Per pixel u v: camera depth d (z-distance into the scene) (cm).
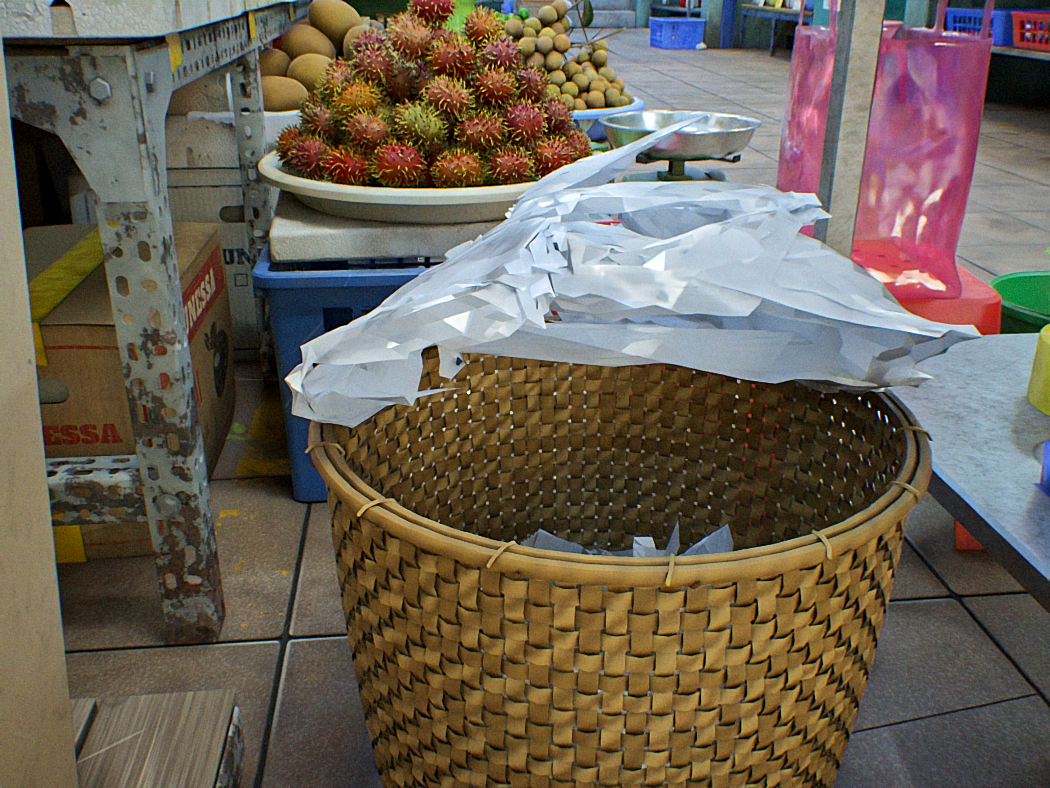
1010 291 109.2
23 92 65.3
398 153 94.7
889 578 49.0
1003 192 257.9
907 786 69.6
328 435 51.4
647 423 71.8
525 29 193.4
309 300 96.4
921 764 71.5
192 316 104.9
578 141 106.8
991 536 55.8
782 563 40.9
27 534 44.8
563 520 74.6
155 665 81.1
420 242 99.2
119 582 92.1
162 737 60.1
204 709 62.4
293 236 96.7
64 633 85.0
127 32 63.3
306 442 102.8
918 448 50.7
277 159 111.0
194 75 84.5
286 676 80.0
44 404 88.8
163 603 81.9
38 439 45.9
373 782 69.6
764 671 44.2
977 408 70.0
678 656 42.6
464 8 439.1
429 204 96.8
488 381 69.0
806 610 44.0
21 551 44.2
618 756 45.0
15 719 44.0
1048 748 73.1
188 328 103.0
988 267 192.0
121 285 96.1
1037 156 308.7
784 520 67.4
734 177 274.6
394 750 52.7
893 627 86.4
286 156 104.9
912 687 79.2
